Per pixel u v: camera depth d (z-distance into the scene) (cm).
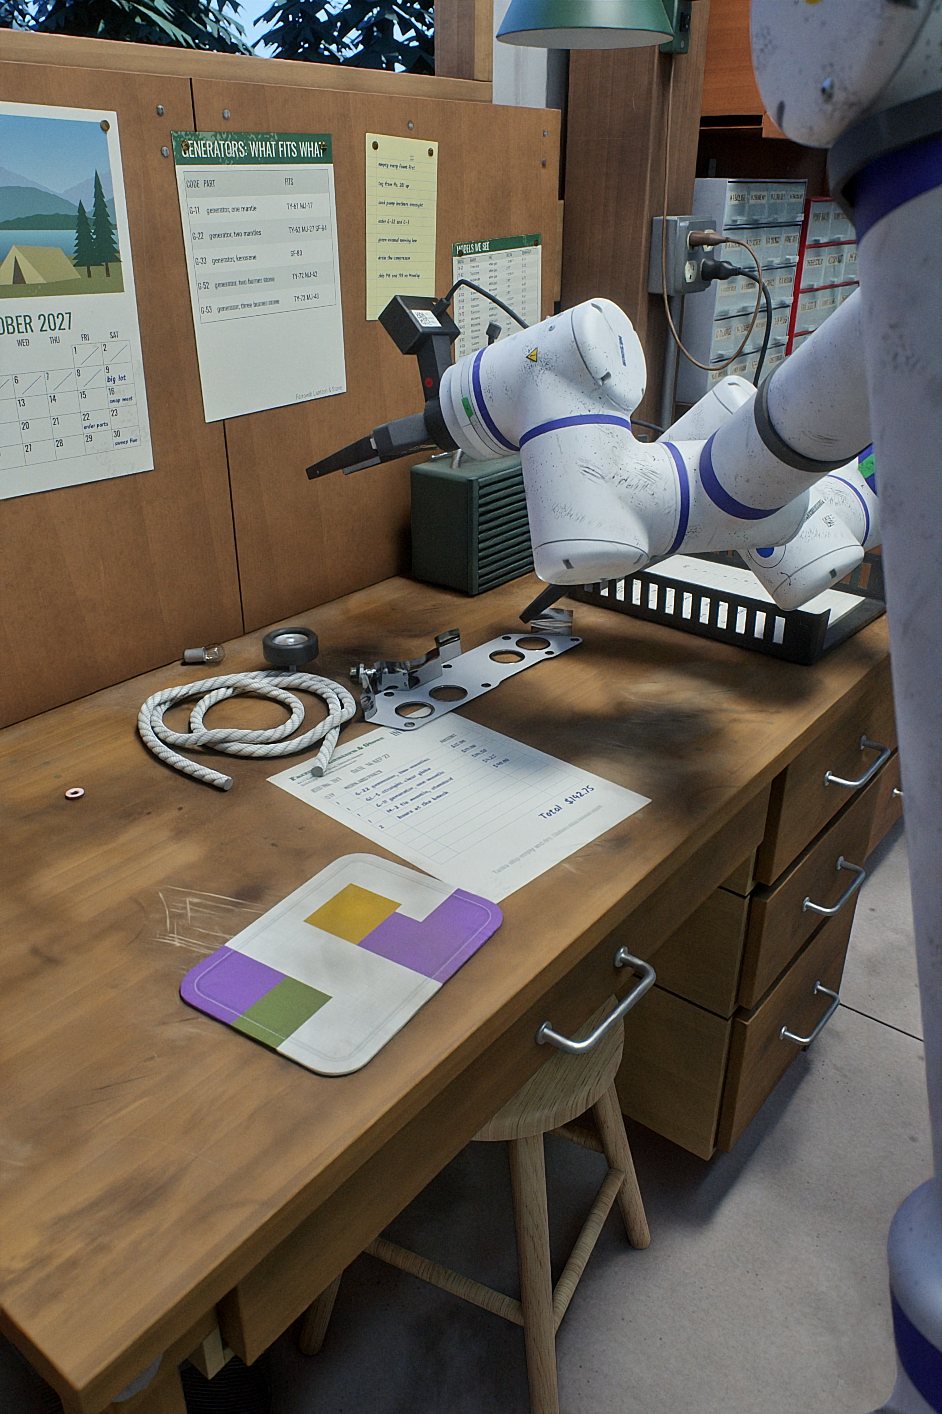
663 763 101.1
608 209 152.2
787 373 75.1
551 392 90.6
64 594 107.7
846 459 78.0
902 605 38.7
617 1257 137.0
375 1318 129.5
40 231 95.4
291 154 114.5
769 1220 142.0
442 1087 68.1
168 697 109.0
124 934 77.8
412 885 82.7
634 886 83.9
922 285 36.2
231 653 123.7
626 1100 139.6
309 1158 60.2
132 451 109.1
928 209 35.7
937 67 34.8
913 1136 154.7
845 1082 163.8
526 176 146.3
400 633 129.4
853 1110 158.9
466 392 96.0
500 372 93.7
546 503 90.6
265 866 85.6
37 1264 54.2
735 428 83.4
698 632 129.1
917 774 38.8
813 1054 169.0
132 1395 55.5
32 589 104.7
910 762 39.3
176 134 103.2
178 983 73.1
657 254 152.0
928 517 36.8
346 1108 63.4
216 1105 63.6
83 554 108.1
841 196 39.1
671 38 97.7
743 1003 123.3
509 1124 100.5
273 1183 58.7
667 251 150.9
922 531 37.1
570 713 110.4
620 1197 132.9
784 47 39.9
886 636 129.6
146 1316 51.8
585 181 152.9
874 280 38.5
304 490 129.8
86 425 104.3
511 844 88.5
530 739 105.2
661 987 129.1
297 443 126.8
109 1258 54.5
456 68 136.1
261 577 128.2
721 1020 124.5
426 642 127.0
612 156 149.1
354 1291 132.6
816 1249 138.2
